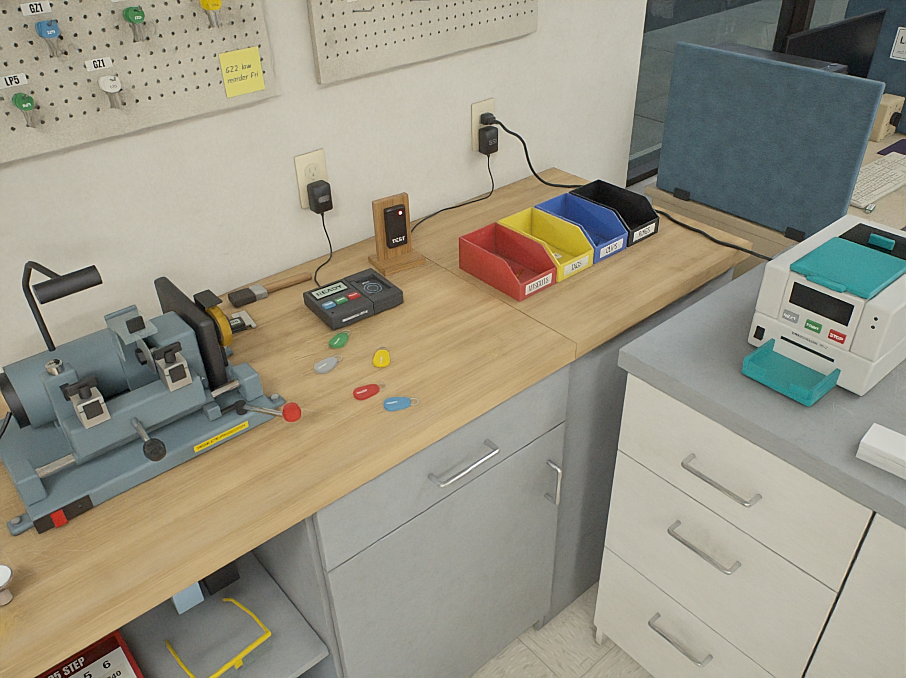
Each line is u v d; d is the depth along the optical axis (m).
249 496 1.077
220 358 1.177
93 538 1.021
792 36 2.106
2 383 1.092
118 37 1.197
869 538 1.100
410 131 1.682
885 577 1.105
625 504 1.519
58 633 0.902
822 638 1.249
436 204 1.831
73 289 0.994
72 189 1.269
